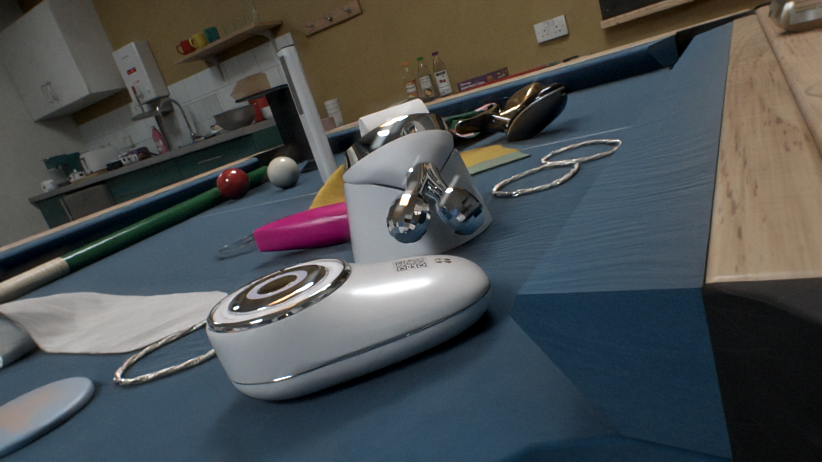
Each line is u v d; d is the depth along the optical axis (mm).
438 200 282
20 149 4311
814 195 124
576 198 321
